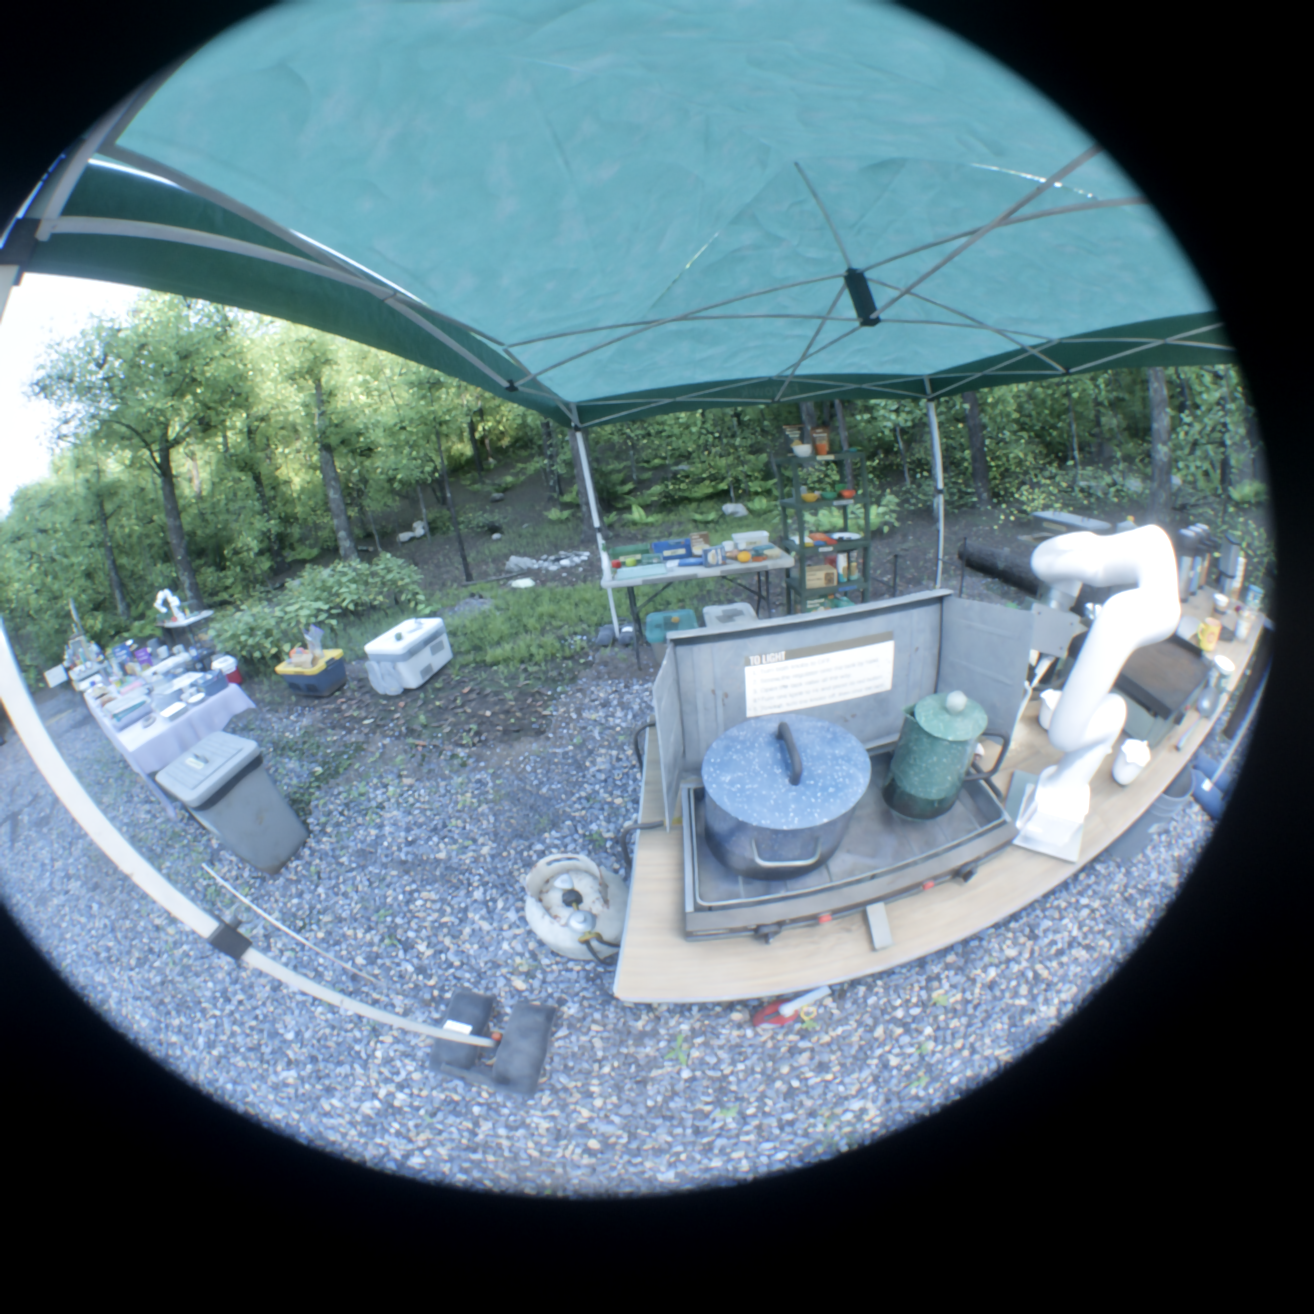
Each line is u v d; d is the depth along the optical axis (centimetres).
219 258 26.2
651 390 264.3
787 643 60.4
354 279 49.0
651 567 251.3
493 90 25.1
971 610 45.5
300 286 45.0
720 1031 36.6
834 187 84.7
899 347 188.1
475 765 180.9
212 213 19.9
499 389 143.6
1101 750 16.1
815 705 60.3
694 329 198.2
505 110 31.7
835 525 561.2
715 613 271.8
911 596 54.4
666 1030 40.7
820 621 59.0
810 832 31.6
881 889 28.2
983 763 43.9
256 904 72.9
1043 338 73.3
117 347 329.9
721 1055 27.8
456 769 178.8
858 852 38.6
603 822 133.3
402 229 54.6
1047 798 22.9
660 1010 48.3
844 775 35.8
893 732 57.5
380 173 35.6
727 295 168.8
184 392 549.8
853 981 38.3
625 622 350.4
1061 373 78.3
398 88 16.9
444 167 41.8
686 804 57.4
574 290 121.0
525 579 551.9
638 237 102.7
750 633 61.4
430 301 87.9
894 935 22.4
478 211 60.3
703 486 1011.6
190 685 132.5
